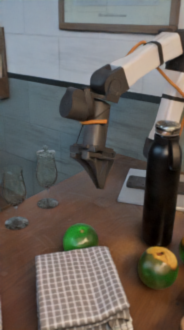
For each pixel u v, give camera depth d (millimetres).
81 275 591
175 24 1172
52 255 641
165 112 926
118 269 706
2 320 583
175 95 906
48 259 627
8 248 764
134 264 721
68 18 1458
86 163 817
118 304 525
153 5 1211
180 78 888
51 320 512
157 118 951
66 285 571
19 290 647
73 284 573
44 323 508
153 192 720
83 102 765
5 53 1784
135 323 582
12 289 649
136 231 833
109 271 593
